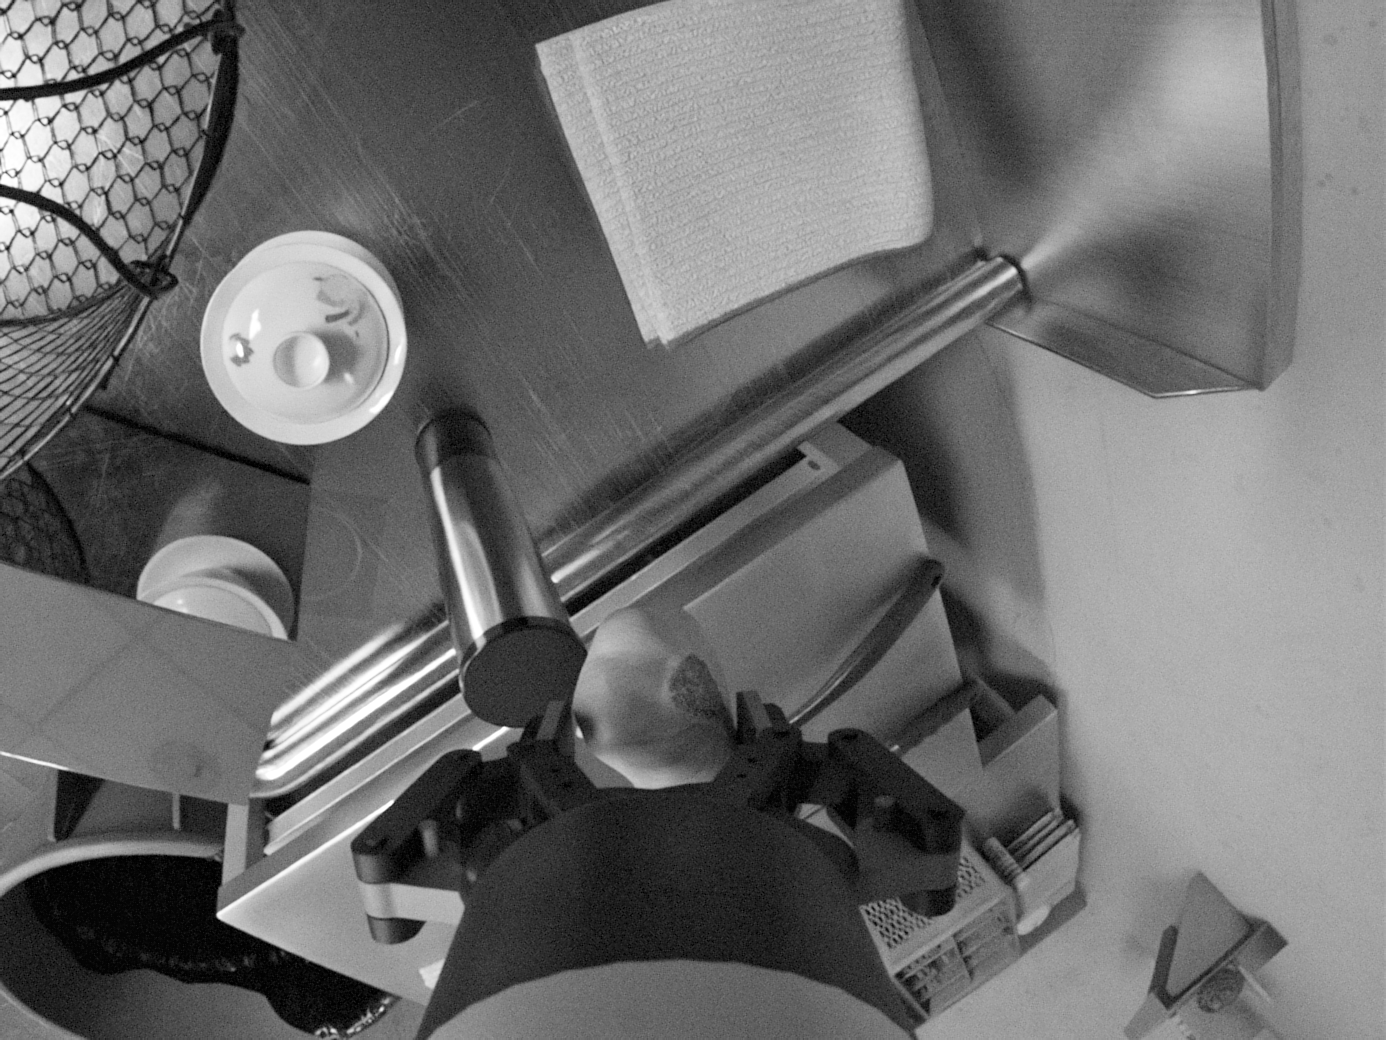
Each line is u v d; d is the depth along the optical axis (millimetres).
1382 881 466
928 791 157
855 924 96
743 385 516
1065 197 410
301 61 312
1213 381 371
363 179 358
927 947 880
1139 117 315
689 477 503
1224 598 543
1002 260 507
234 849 560
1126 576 682
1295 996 707
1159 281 380
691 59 366
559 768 173
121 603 262
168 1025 833
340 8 304
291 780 505
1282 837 610
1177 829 857
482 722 524
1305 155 266
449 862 152
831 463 549
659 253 425
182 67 290
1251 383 355
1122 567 681
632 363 477
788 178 428
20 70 253
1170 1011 729
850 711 646
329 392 344
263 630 298
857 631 589
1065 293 472
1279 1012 771
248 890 512
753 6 359
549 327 444
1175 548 578
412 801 166
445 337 424
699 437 526
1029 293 511
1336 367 323
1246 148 267
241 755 323
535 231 409
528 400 465
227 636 289
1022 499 807
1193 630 613
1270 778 591
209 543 326
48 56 257
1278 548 449
